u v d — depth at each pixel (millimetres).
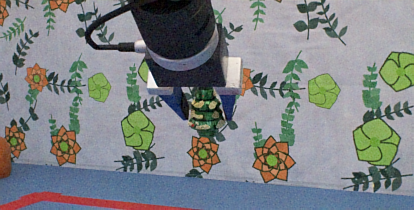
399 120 1043
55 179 1235
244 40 1147
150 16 493
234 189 1119
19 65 1379
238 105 1165
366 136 1069
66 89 1331
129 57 1256
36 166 1363
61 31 1322
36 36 1351
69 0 1305
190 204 1030
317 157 1110
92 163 1320
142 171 1269
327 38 1082
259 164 1158
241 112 1164
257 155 1158
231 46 1160
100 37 1281
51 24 1331
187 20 494
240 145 1171
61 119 1344
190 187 1142
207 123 662
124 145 1281
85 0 1288
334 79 1083
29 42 1361
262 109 1145
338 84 1081
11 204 1060
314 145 1110
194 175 1219
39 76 1358
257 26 1134
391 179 1058
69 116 1334
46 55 1345
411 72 1028
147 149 1259
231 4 1152
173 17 490
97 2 1276
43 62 1350
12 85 1393
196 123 665
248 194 1083
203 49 539
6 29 1385
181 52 525
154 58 552
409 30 1023
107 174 1267
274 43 1123
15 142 1405
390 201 1015
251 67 1147
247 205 1015
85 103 1313
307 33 1096
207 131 671
